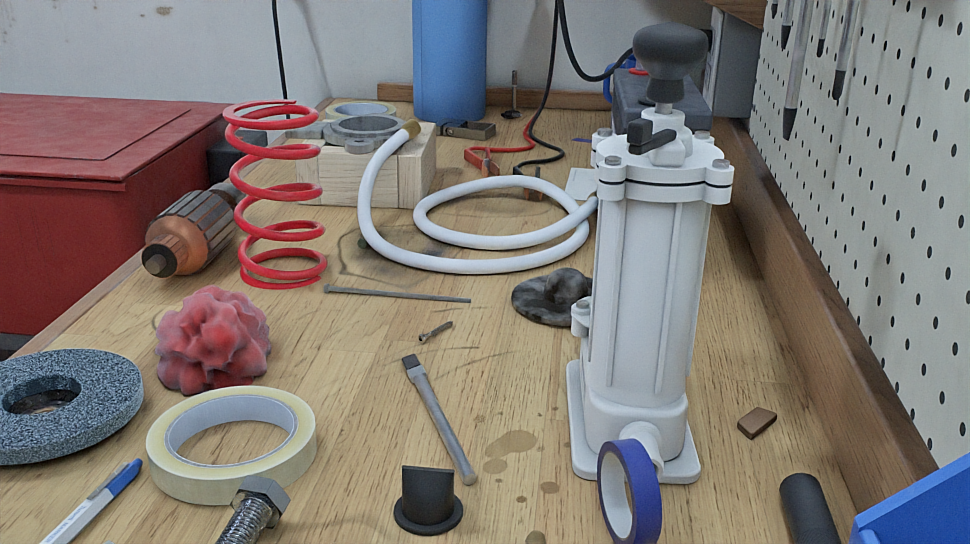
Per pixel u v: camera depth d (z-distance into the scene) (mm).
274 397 600
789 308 725
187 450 577
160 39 1470
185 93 1503
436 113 1322
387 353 696
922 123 452
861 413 532
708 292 807
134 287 797
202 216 817
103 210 1114
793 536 496
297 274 798
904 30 486
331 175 981
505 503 533
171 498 533
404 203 989
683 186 484
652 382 541
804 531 487
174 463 532
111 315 747
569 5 1371
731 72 1023
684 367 553
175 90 1503
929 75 447
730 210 1005
